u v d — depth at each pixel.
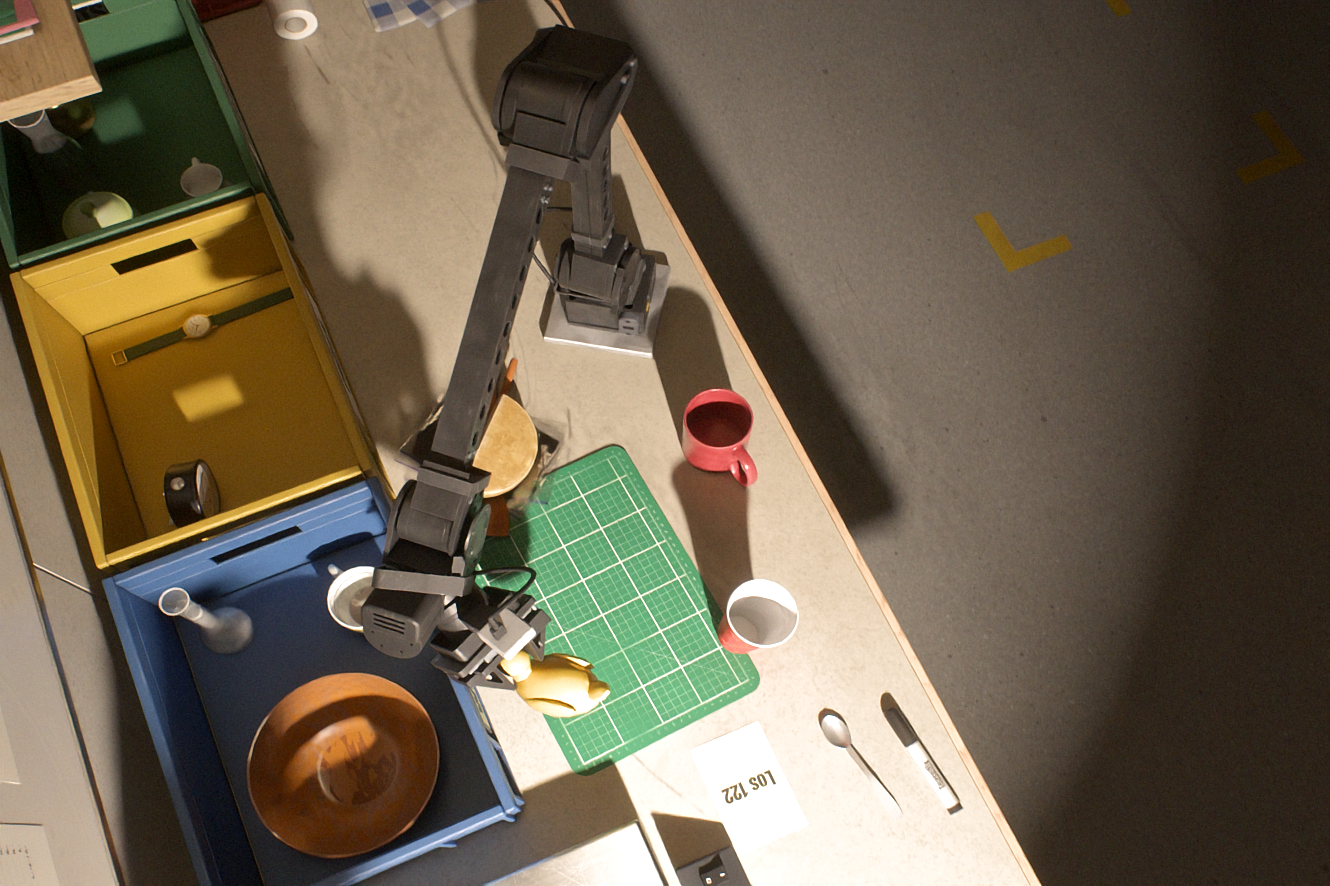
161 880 1.178
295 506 1.281
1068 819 2.173
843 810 1.335
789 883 1.306
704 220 2.624
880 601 1.423
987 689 2.258
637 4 2.838
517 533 1.445
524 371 1.526
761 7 2.840
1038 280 2.580
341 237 1.594
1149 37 2.822
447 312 1.556
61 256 1.402
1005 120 2.730
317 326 1.362
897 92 2.755
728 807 1.333
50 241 1.561
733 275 2.575
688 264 1.586
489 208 1.614
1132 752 2.218
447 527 1.059
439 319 1.552
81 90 1.008
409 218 1.606
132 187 1.604
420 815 1.237
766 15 2.831
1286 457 2.437
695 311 1.561
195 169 1.540
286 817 1.258
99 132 1.635
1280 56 2.806
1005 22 2.833
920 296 2.562
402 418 1.501
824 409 2.463
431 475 1.051
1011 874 1.313
